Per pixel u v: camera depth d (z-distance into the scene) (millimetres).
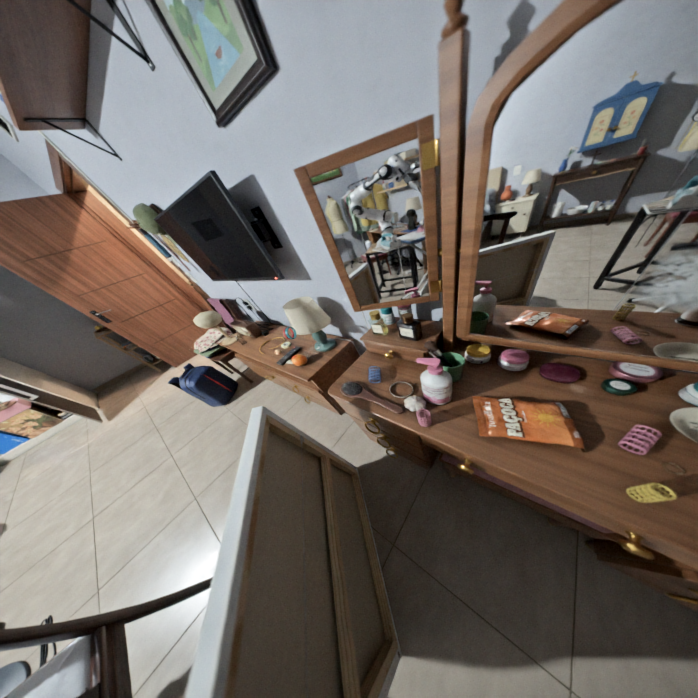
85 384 2567
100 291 2011
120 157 954
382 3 310
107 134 875
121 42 512
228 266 1043
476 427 489
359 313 956
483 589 697
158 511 1202
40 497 1513
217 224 805
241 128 565
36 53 578
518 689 555
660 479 347
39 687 507
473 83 324
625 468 368
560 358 579
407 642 654
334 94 416
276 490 492
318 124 469
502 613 652
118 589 955
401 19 312
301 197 637
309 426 1404
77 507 1364
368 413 645
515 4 263
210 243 952
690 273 312
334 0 330
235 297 1638
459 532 819
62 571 1077
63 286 1846
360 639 536
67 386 2348
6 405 1906
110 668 531
